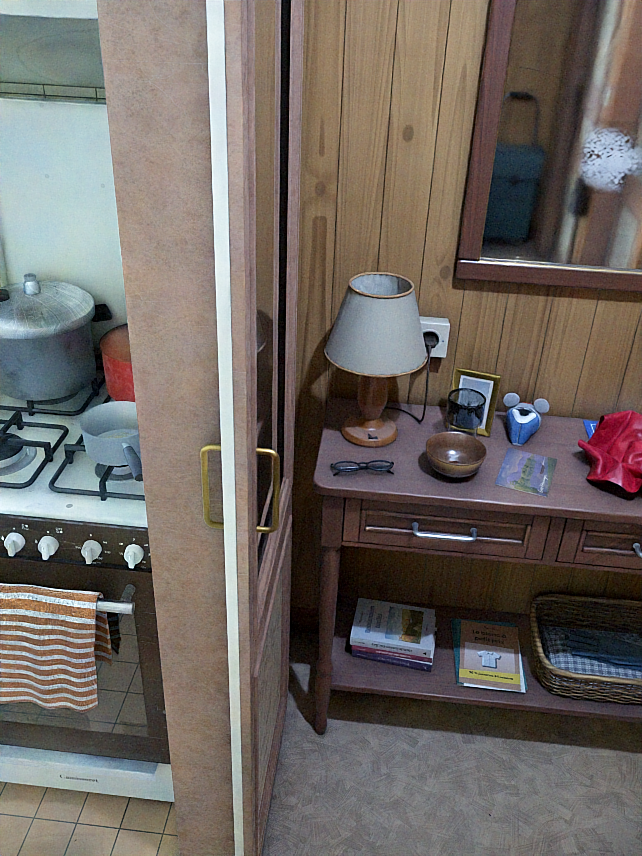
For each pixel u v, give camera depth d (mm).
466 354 1832
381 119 1586
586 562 1659
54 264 1753
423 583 2205
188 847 1701
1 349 1595
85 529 1410
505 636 2084
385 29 1503
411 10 1482
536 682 1970
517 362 1830
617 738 2072
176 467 1182
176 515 1229
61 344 1608
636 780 1970
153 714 1649
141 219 989
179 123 924
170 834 1808
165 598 1324
